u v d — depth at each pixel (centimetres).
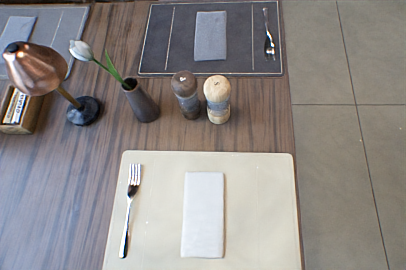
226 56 67.2
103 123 63.3
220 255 49.2
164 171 56.9
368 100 141.7
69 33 74.8
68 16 77.4
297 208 52.4
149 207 54.3
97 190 57.1
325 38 159.6
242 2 73.9
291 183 53.8
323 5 169.6
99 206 55.7
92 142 61.6
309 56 155.5
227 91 49.4
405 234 116.0
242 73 64.8
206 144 59.1
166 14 74.5
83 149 61.1
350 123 137.5
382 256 113.5
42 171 59.8
